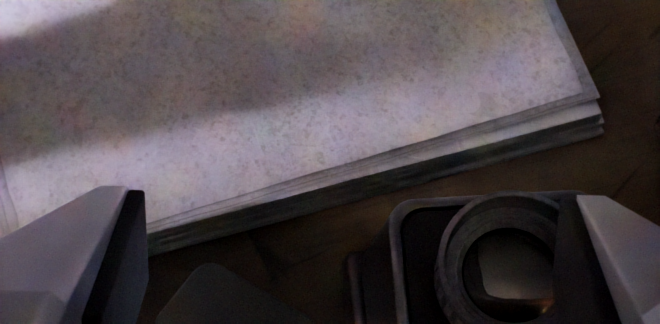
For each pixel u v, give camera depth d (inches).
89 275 5.19
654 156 22.28
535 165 22.02
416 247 17.92
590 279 5.37
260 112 20.95
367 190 21.45
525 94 21.52
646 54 22.99
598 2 23.29
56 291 4.86
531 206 17.58
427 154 21.11
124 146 20.56
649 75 22.85
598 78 22.73
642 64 22.91
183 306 19.44
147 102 20.86
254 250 21.03
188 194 20.36
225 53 21.29
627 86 22.73
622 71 22.83
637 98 22.66
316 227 21.26
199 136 20.70
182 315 19.39
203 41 21.33
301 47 21.45
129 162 20.46
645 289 4.99
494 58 21.71
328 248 21.15
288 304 20.75
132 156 20.50
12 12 21.20
